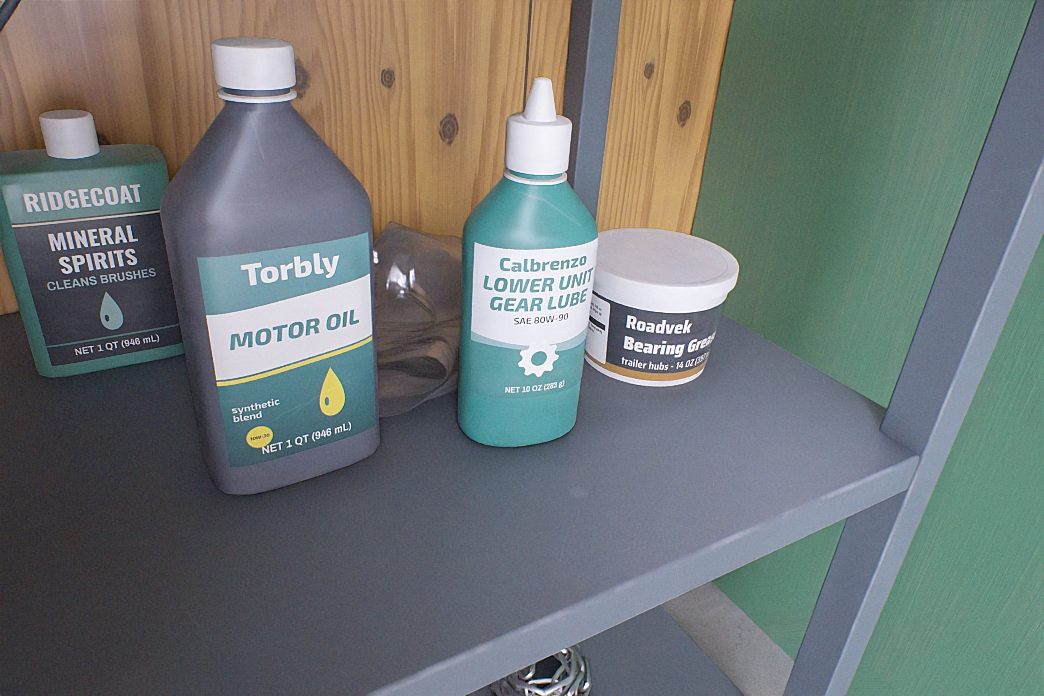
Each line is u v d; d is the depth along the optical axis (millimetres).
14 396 487
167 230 349
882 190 706
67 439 451
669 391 543
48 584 354
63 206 463
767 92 798
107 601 347
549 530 407
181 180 346
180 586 357
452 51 679
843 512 469
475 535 400
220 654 326
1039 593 654
